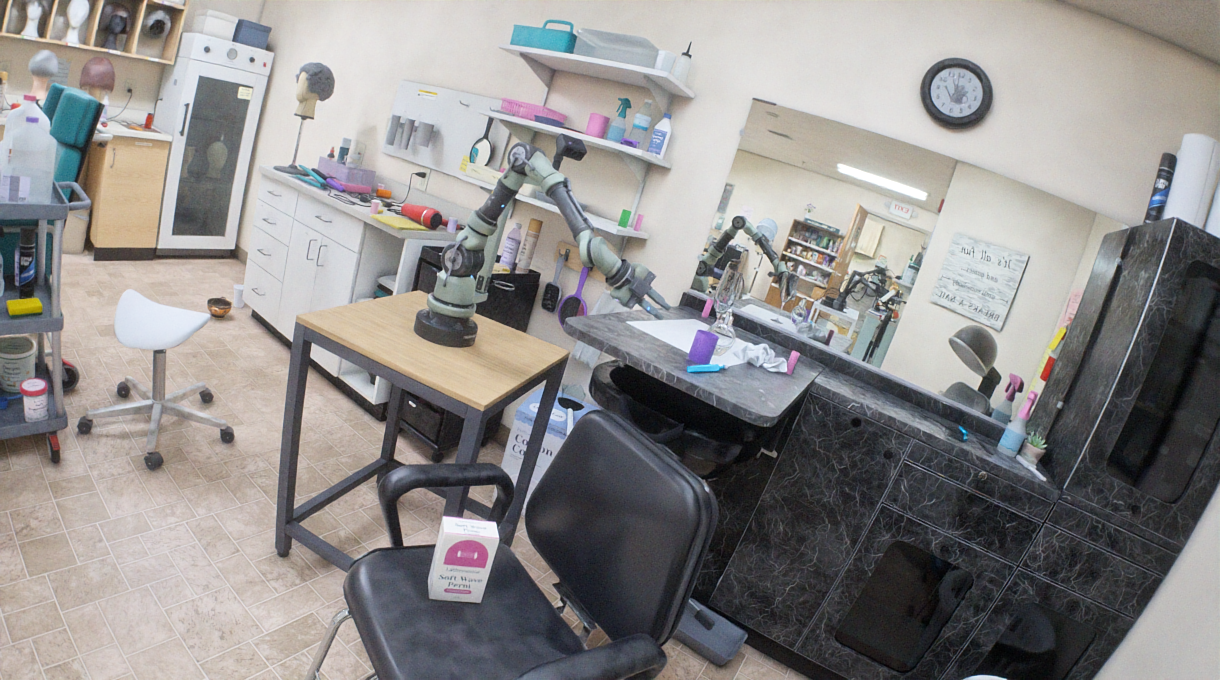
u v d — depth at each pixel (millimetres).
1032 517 1357
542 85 2361
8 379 1321
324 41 3144
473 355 1433
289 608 1318
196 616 1155
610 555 1004
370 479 2012
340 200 2338
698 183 2059
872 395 1629
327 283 2440
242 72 3220
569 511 1102
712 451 1293
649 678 856
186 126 3045
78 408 1637
